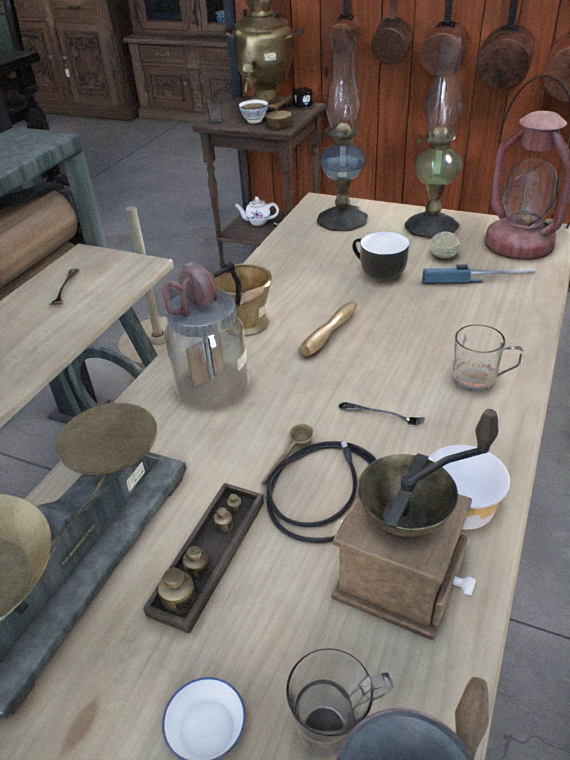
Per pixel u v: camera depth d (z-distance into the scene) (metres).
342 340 1.244
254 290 1.129
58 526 0.798
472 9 2.329
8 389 1.003
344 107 2.727
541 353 1.179
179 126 4.792
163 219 3.569
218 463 1.010
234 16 2.677
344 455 0.996
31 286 1.246
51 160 1.195
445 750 0.431
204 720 0.706
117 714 0.721
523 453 0.991
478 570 0.837
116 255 1.325
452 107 2.556
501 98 2.466
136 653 0.775
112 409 0.925
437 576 0.698
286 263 1.488
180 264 3.163
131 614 0.816
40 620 0.783
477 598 0.807
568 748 1.400
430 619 0.757
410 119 2.647
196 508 0.943
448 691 0.721
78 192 1.301
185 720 0.707
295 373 1.173
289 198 2.658
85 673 0.760
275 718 0.708
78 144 1.251
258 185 3.120
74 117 5.106
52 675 0.760
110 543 0.866
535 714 1.457
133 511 0.906
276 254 1.524
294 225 1.636
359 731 0.435
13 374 1.032
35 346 1.089
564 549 1.788
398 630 0.780
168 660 0.766
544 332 1.228
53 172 3.975
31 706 0.733
